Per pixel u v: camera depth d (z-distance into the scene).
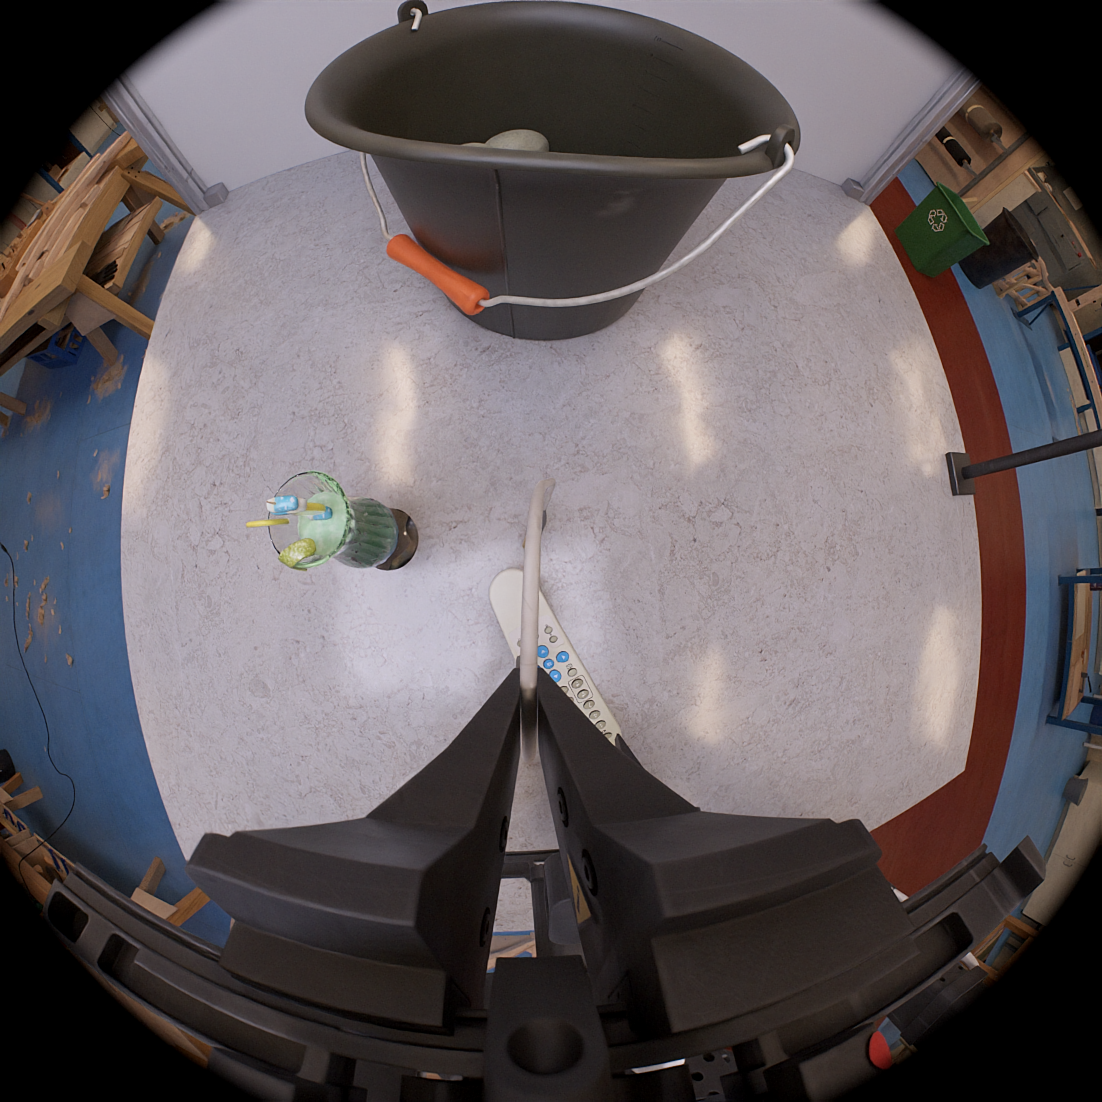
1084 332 1.409
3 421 1.003
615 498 0.352
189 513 0.326
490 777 0.060
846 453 0.373
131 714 1.043
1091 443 0.164
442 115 0.233
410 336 0.353
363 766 0.320
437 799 0.054
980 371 1.437
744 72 0.149
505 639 0.338
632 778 0.059
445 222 0.199
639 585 0.348
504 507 0.346
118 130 1.268
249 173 0.342
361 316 0.352
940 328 1.426
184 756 0.304
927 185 1.636
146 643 0.311
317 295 0.351
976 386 1.419
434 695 0.330
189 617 0.318
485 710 0.082
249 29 0.120
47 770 0.921
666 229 0.209
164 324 0.338
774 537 0.359
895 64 0.148
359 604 0.332
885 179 0.354
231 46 0.131
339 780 0.317
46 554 1.045
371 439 0.344
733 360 0.372
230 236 0.352
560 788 0.069
